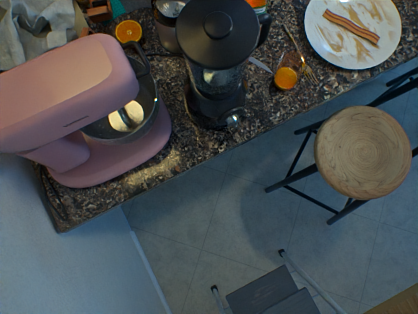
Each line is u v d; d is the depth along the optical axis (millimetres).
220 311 1512
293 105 980
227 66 609
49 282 774
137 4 1031
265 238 1804
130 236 1720
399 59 1005
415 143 1895
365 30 1010
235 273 1773
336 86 990
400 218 1823
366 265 1781
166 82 992
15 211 781
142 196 1843
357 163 1229
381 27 1015
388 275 1772
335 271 1775
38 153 748
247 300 1537
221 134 965
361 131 1250
